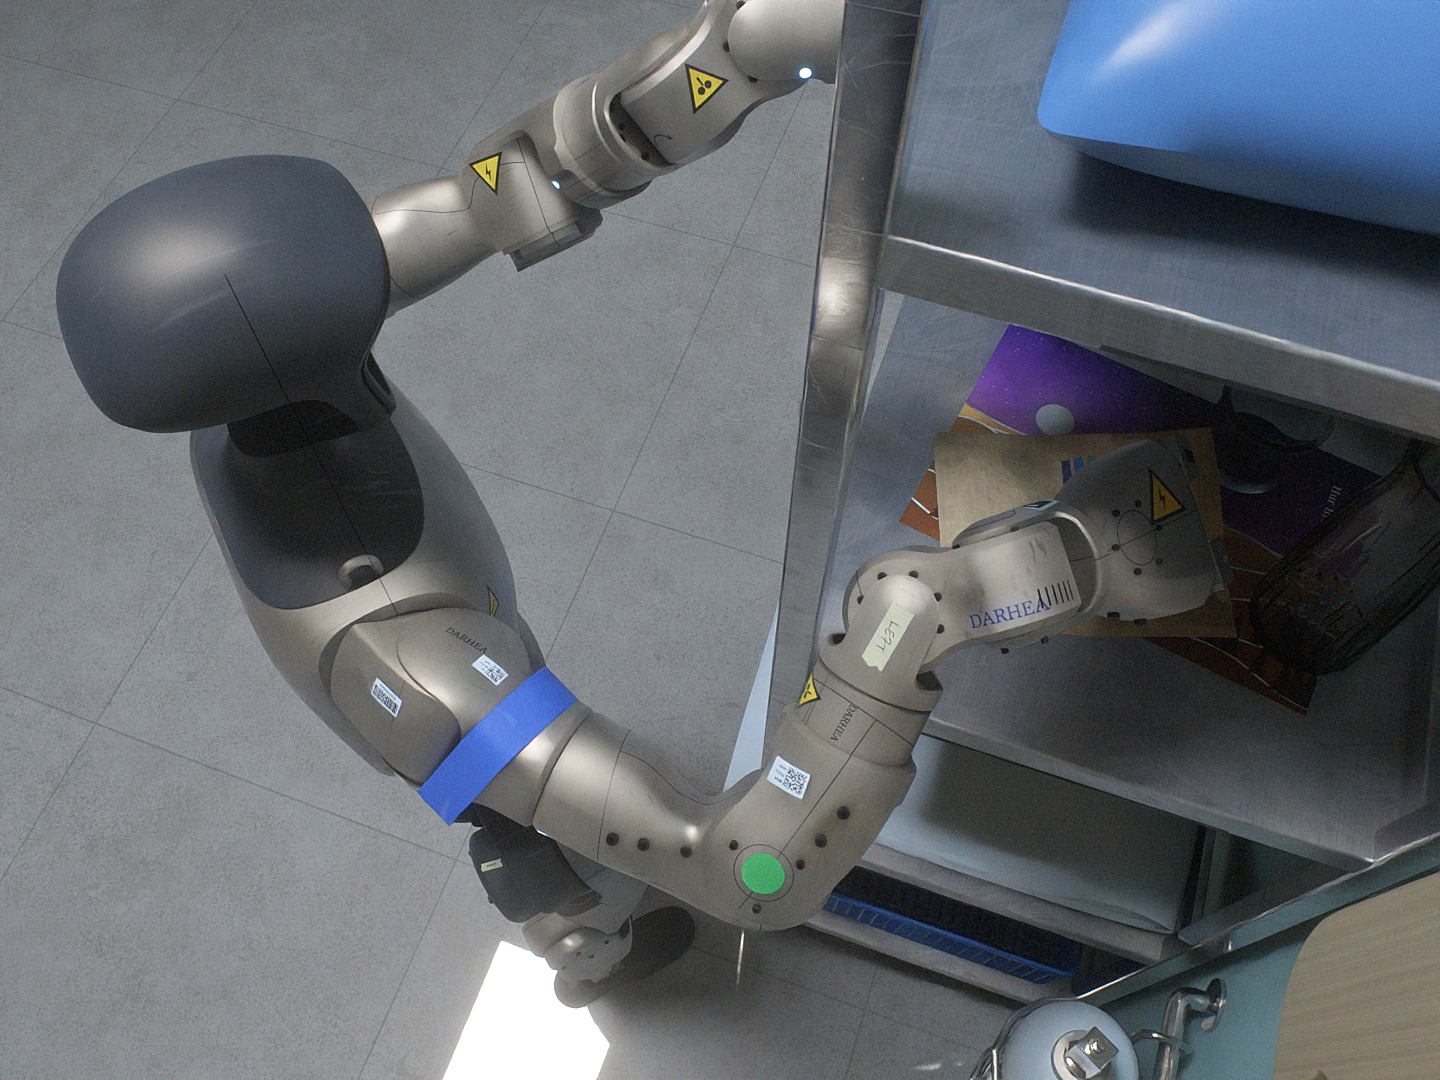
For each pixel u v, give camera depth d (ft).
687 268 7.068
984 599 1.667
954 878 3.648
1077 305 1.321
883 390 2.909
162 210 1.517
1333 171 1.193
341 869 5.409
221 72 7.879
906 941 4.758
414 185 2.226
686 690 5.819
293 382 1.609
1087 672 2.563
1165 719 2.512
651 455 6.453
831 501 1.866
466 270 2.289
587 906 3.478
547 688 1.928
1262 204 1.359
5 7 8.214
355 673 1.953
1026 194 1.365
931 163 1.388
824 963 5.218
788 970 5.205
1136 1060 3.306
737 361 6.748
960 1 1.523
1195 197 1.364
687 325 6.868
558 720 1.901
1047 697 2.536
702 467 6.417
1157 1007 3.920
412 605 2.001
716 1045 5.060
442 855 5.440
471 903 5.339
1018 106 1.433
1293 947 3.008
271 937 5.266
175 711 5.765
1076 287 1.303
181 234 1.501
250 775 5.615
